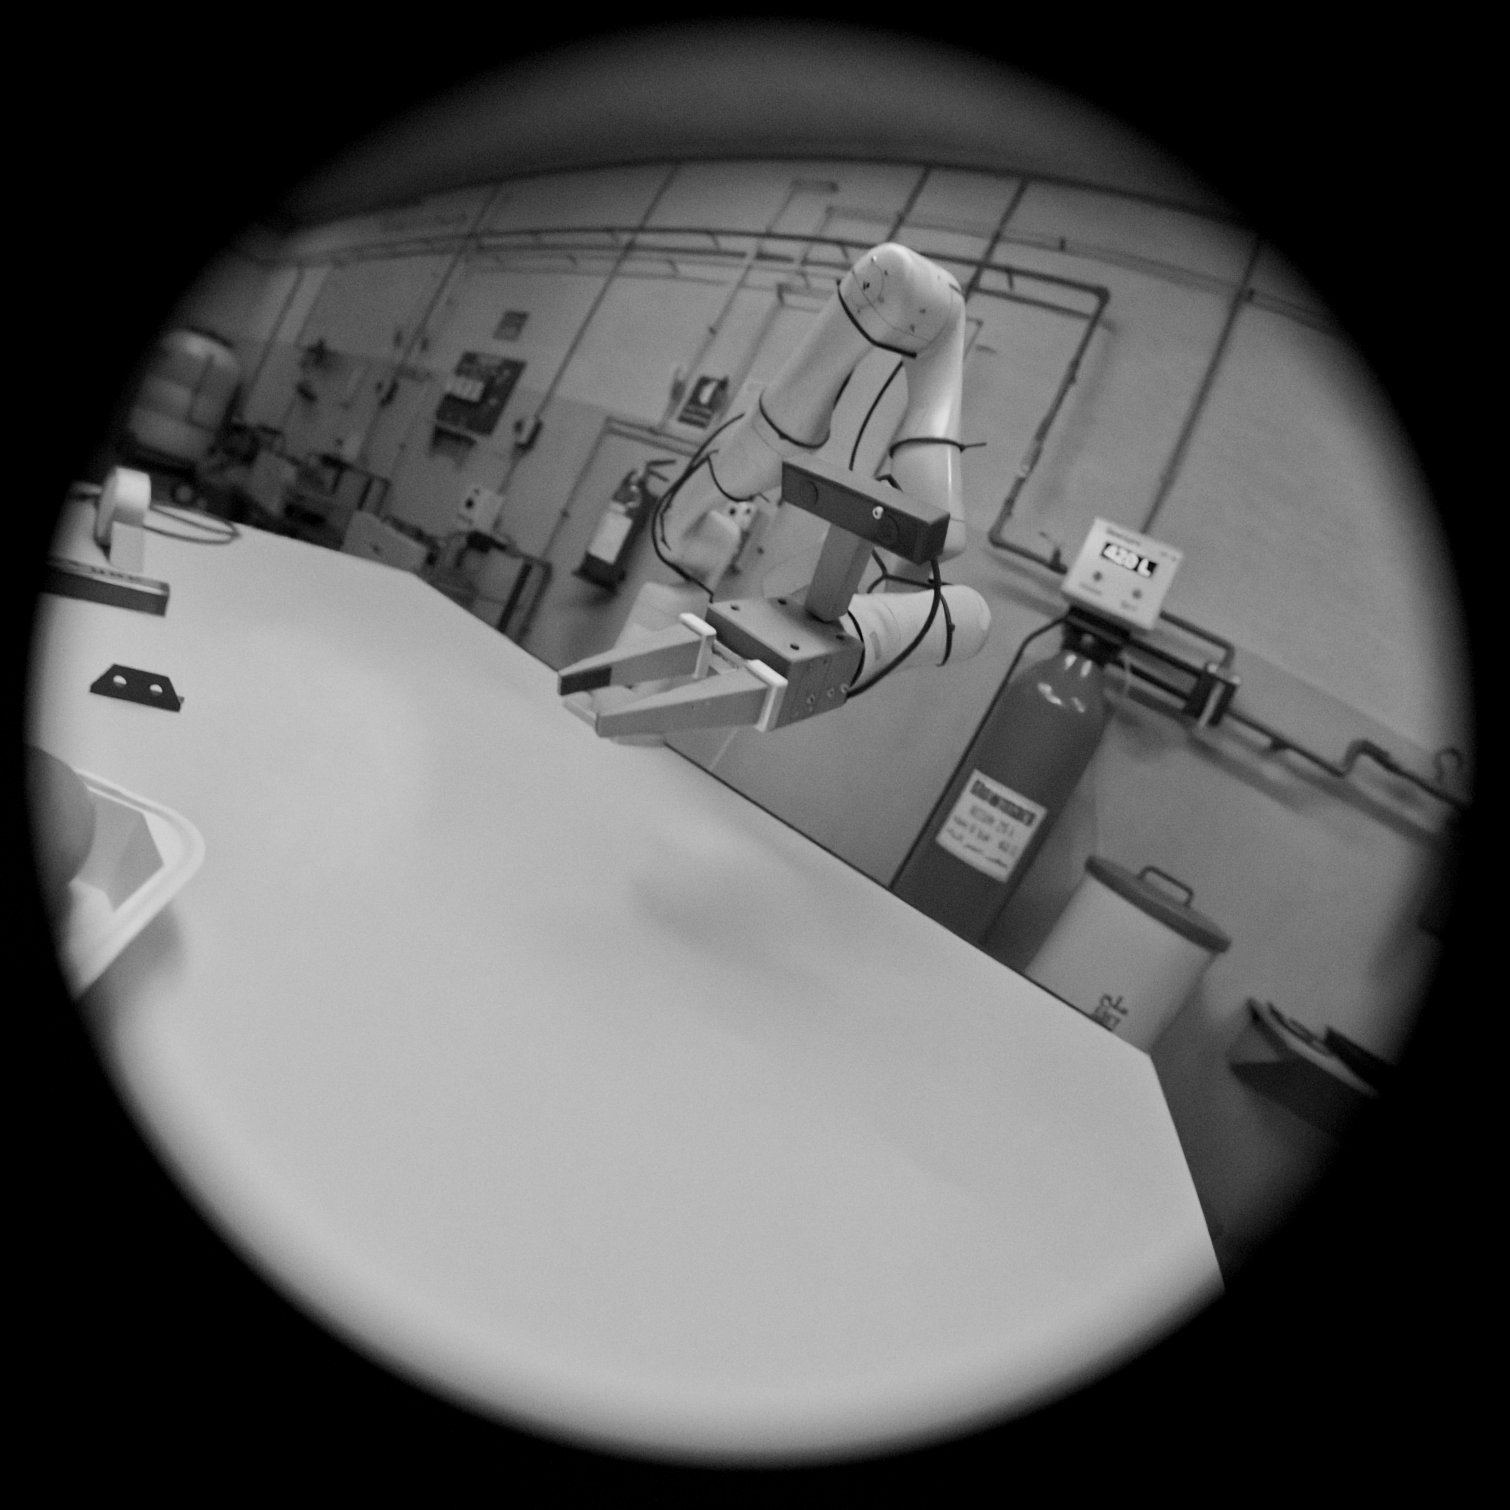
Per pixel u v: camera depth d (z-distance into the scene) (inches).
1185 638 54.35
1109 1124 17.01
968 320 62.56
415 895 12.96
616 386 89.09
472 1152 7.98
